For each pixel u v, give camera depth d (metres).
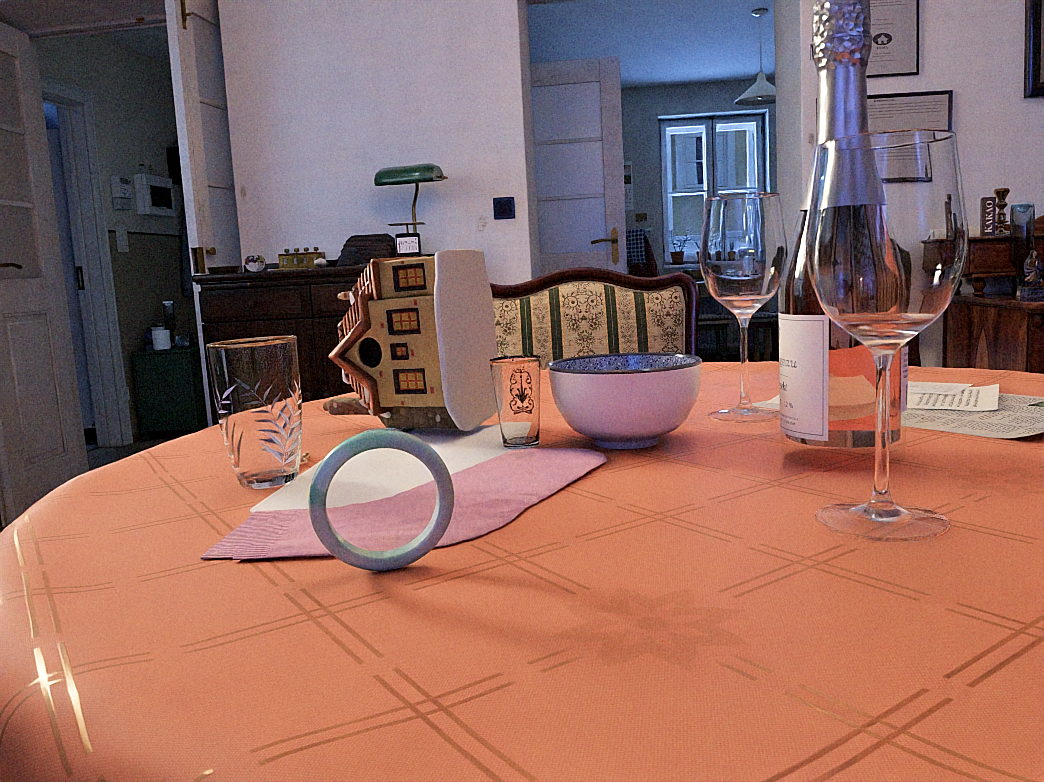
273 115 3.094
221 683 0.302
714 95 7.069
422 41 2.998
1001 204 2.662
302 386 2.793
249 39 3.061
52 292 3.590
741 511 0.484
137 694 0.290
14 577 0.413
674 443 0.678
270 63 3.066
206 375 3.082
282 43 3.050
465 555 0.434
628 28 5.333
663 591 0.372
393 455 0.678
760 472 0.571
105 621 0.364
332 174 3.106
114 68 4.939
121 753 0.259
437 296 0.698
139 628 0.357
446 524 0.417
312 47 3.041
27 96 3.458
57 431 3.587
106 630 0.354
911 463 0.572
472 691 0.291
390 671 0.309
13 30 3.374
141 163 5.210
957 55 2.825
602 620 0.345
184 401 4.962
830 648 0.308
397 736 0.261
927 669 0.288
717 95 7.067
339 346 0.752
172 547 0.472
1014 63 2.809
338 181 3.108
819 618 0.335
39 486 3.427
